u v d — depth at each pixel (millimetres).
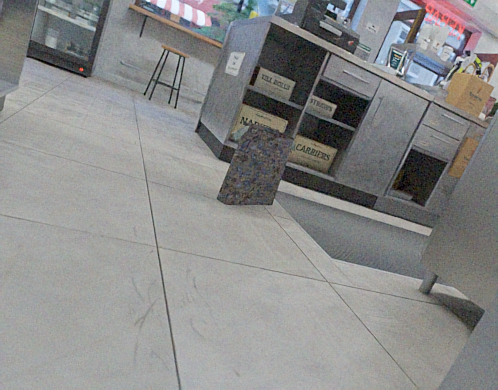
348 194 2877
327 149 2746
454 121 2831
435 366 997
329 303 1110
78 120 2045
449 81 3025
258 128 1731
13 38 1588
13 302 650
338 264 1459
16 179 1096
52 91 2527
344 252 1636
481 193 1375
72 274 783
